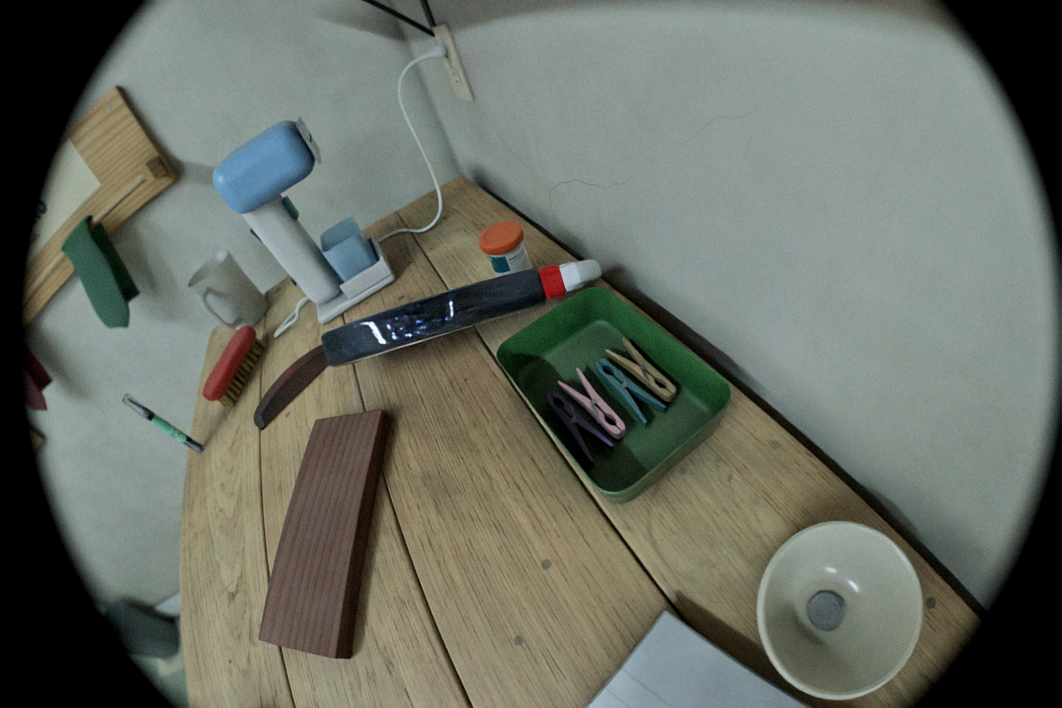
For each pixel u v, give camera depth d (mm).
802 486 238
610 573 239
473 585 254
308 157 390
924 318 146
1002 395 117
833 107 136
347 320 513
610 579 236
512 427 335
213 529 334
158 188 513
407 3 495
